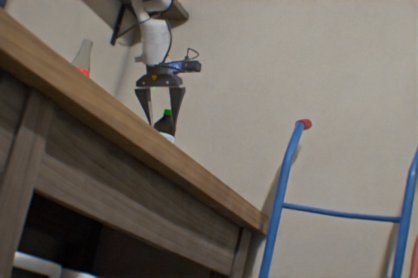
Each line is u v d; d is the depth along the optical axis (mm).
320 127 1997
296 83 2072
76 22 2043
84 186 1179
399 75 1966
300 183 1960
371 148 1921
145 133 1258
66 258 2026
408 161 1871
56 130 1093
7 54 901
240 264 1870
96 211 1220
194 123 2147
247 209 1768
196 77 2203
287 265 1891
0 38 881
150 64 1777
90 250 2046
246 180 2021
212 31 2242
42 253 1988
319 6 2136
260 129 2062
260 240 1943
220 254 1761
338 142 1962
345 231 1867
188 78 2212
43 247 1990
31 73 959
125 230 1321
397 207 1839
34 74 960
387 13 2046
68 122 1121
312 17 2131
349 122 1971
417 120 1902
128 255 2071
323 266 1855
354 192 1896
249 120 2085
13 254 1002
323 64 2063
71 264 2013
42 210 1832
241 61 2165
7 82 974
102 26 2172
